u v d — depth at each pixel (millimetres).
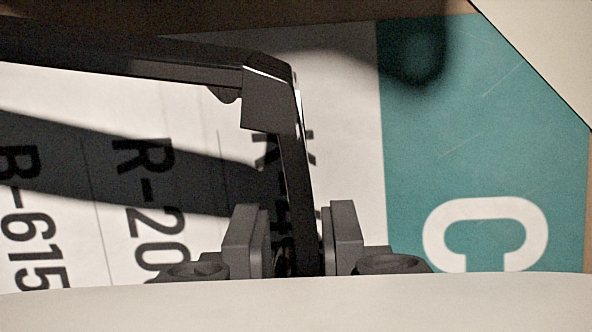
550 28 190
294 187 159
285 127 156
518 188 208
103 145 213
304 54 198
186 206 218
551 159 204
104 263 227
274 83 154
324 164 209
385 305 98
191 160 212
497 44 193
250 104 155
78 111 209
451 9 191
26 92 208
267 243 182
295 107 155
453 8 191
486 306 98
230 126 207
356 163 209
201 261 157
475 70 196
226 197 216
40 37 157
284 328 90
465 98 199
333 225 169
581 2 187
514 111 199
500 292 105
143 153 213
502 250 215
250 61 156
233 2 195
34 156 216
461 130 203
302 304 100
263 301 102
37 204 222
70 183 218
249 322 93
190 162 213
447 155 206
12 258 229
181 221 220
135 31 200
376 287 109
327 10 194
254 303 102
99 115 209
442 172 208
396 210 213
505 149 204
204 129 208
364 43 196
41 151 215
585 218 210
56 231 225
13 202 222
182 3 196
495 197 209
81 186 218
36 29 162
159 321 96
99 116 209
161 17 198
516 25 190
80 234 224
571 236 212
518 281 112
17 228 225
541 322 92
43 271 230
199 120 208
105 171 216
